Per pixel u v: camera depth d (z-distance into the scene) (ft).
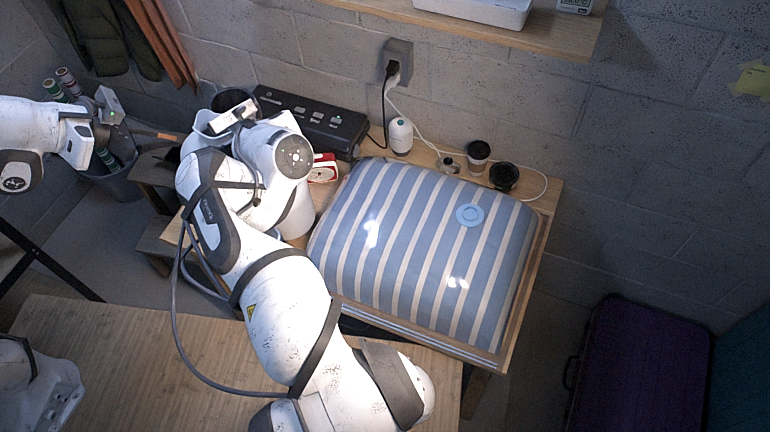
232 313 7.145
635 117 4.183
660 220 5.022
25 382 3.903
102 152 7.406
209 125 3.124
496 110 4.729
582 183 5.041
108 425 4.219
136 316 4.706
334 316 2.079
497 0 3.522
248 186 2.681
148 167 6.495
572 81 4.152
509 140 4.969
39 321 4.729
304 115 5.288
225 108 4.935
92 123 3.124
